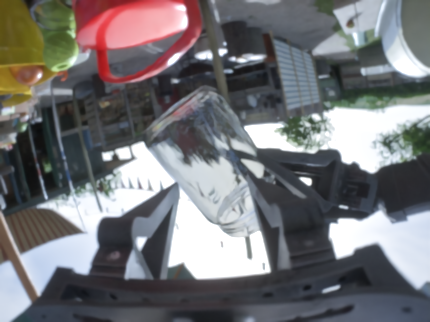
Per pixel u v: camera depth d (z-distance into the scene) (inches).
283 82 131.48
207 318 2.41
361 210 7.09
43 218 104.22
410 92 262.40
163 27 5.69
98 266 3.67
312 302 2.25
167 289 3.19
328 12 91.26
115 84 134.47
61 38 11.41
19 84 16.52
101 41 5.40
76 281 3.36
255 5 82.69
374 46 169.69
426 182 8.39
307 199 3.93
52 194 196.89
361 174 7.28
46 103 174.22
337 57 230.28
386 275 2.54
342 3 49.41
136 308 2.41
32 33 13.10
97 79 143.37
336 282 2.96
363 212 7.49
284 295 3.06
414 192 8.61
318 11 90.06
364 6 50.29
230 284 3.13
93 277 3.46
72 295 3.37
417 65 85.54
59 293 3.10
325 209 7.46
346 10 51.42
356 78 277.28
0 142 85.87
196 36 4.52
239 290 3.01
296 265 3.17
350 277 2.92
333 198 7.53
